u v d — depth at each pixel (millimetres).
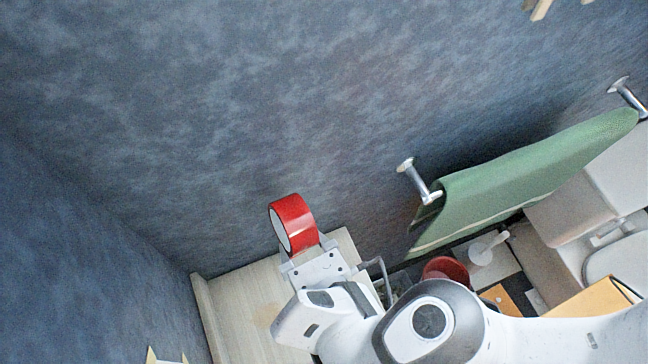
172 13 294
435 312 387
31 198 324
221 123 423
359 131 554
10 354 239
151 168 441
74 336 312
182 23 304
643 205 1009
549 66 615
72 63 296
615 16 562
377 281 1558
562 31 540
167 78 343
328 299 443
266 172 550
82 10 266
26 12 254
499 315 476
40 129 336
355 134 557
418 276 1697
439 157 763
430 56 468
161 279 587
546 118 813
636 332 363
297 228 525
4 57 273
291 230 522
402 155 685
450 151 759
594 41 603
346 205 786
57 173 385
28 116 321
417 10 393
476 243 1615
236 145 467
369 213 888
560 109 801
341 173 649
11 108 308
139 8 281
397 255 1438
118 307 409
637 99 775
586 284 1280
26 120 323
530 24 494
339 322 441
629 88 859
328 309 432
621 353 381
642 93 928
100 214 452
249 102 412
